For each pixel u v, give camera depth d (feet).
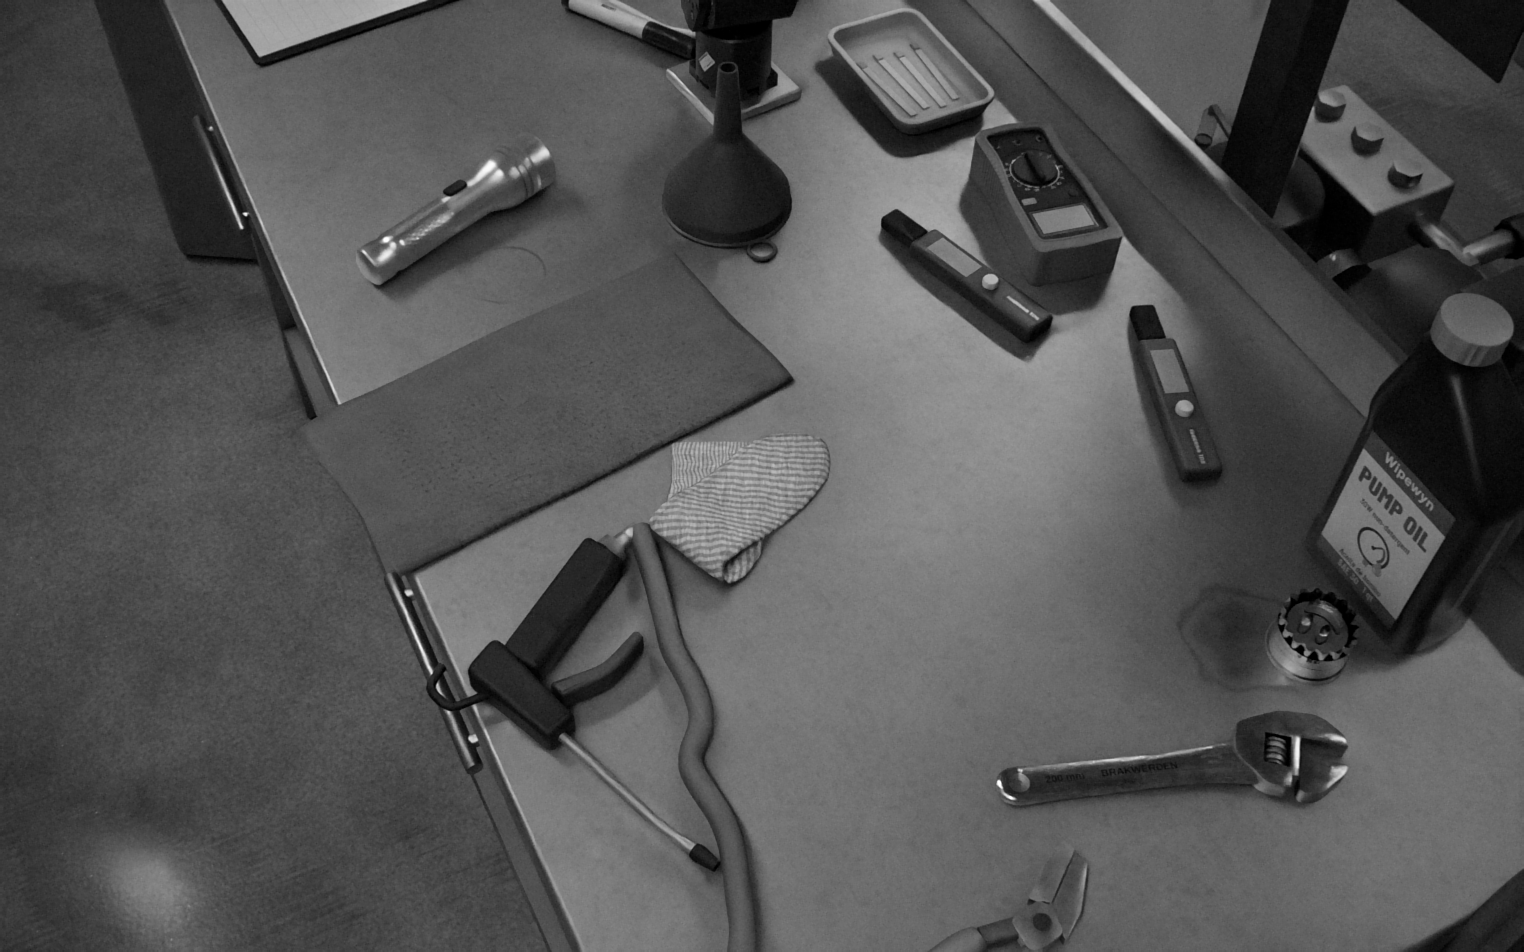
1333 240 5.299
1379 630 3.167
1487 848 2.915
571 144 4.101
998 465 3.464
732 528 3.280
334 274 3.796
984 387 3.603
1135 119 3.968
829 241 3.890
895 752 3.026
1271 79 3.865
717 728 3.052
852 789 2.977
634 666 3.135
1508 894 2.667
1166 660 3.162
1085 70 4.092
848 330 3.706
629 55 4.337
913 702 3.094
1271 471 3.467
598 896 2.837
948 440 3.505
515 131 4.131
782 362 3.640
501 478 3.393
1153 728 3.066
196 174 7.533
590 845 2.898
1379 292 4.602
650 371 3.590
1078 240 3.743
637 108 4.195
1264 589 3.272
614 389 3.555
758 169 3.830
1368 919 2.827
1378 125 5.353
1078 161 4.094
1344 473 3.109
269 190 3.979
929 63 4.311
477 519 3.330
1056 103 4.240
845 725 3.061
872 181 4.030
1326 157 5.240
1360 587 3.175
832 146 4.112
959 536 3.344
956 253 3.800
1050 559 3.311
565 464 3.422
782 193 3.895
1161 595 3.259
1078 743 3.044
